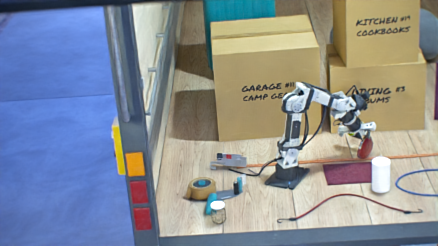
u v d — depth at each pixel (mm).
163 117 3937
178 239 3110
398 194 3283
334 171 3485
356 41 3615
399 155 3569
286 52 3656
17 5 1240
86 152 5764
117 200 5122
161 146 3768
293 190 3376
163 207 3332
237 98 3744
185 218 3243
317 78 3711
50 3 1238
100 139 5937
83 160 5655
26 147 5911
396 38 3619
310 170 3518
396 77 3687
